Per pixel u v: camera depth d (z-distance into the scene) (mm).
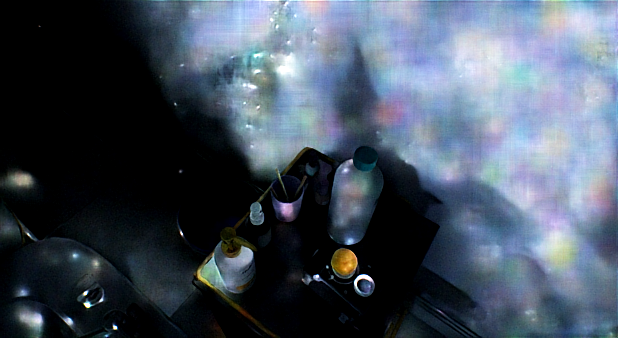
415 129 768
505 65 572
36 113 1827
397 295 705
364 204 634
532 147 633
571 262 741
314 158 816
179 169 1645
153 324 854
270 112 1063
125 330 746
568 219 681
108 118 1820
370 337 659
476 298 1027
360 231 722
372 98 786
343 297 622
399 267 739
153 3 1072
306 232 780
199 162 1637
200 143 1537
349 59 756
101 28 1407
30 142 1715
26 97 1819
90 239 1432
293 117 1009
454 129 708
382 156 887
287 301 693
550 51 522
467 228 866
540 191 679
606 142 554
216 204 1428
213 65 1089
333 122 918
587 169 599
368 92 782
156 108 1589
